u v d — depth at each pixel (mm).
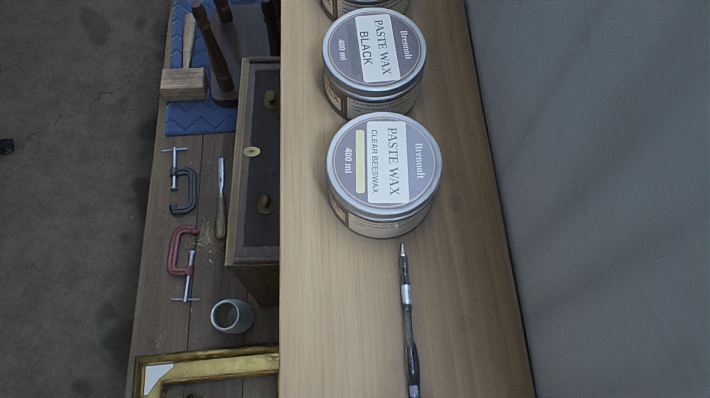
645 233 271
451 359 445
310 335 451
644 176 269
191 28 1512
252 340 1189
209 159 1377
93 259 2149
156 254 1268
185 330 1196
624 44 282
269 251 920
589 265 334
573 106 346
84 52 2577
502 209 509
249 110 1039
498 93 504
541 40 394
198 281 1243
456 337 452
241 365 1150
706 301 228
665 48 247
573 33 341
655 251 263
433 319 458
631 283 286
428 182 441
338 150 453
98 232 2197
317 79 561
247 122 1028
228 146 1393
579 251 347
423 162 449
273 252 920
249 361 1153
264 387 1148
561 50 360
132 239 2187
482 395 433
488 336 453
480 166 521
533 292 436
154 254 1268
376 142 457
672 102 244
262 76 1073
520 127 448
